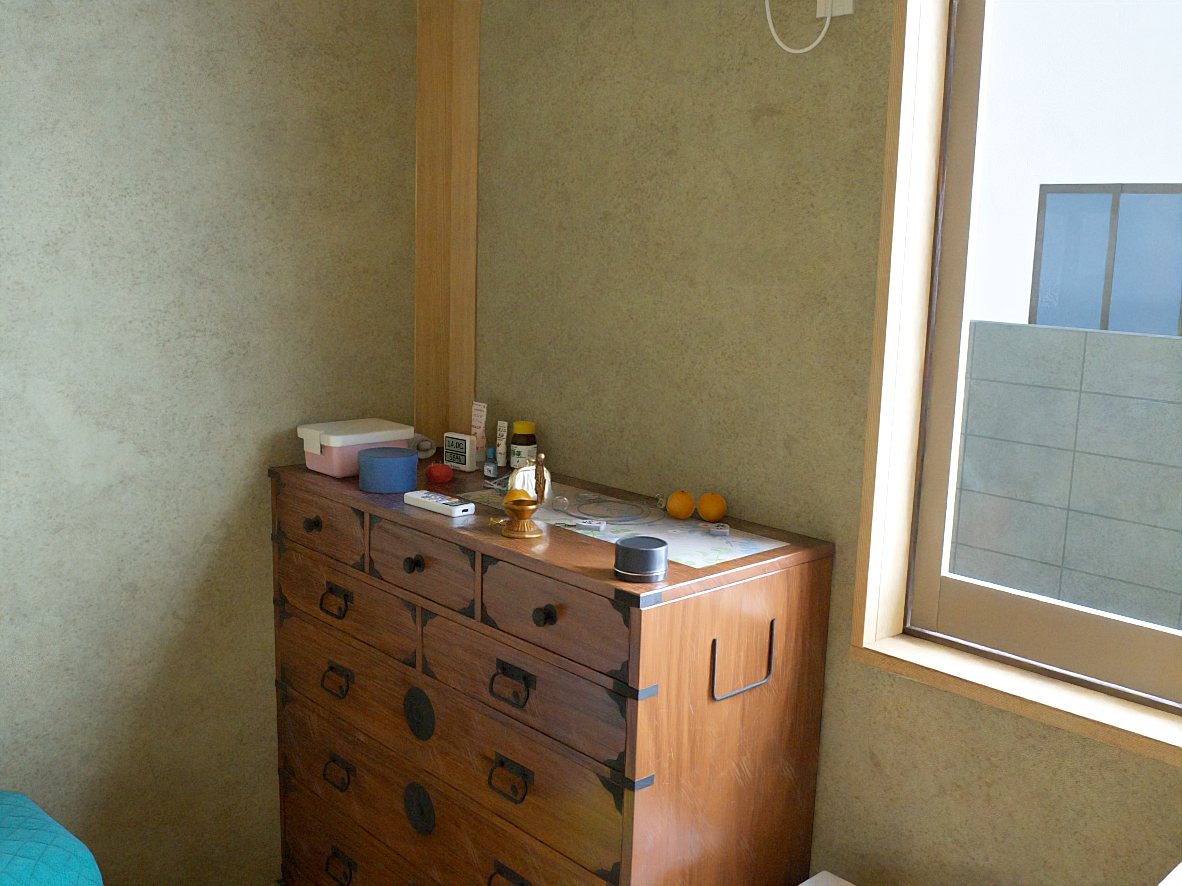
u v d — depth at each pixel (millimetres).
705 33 1993
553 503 2106
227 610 2348
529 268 2405
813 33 1829
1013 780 1696
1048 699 1614
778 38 1846
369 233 2448
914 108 1698
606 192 2214
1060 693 1637
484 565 1842
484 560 1841
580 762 1713
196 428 2244
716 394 2058
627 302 2201
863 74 1769
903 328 1762
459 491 2186
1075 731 1567
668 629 1628
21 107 1934
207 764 2365
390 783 2131
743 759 1802
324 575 2236
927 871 1822
